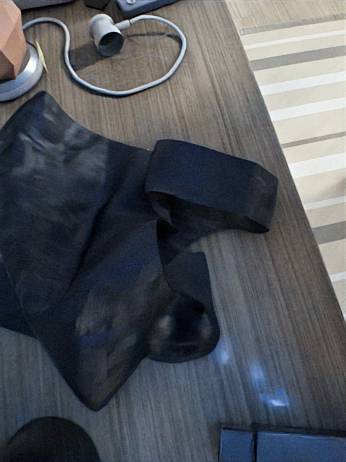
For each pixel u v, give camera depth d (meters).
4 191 0.338
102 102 0.444
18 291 0.303
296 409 0.311
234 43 0.470
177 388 0.322
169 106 0.437
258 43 1.521
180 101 0.439
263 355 0.329
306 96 1.407
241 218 0.376
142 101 0.442
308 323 0.337
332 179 1.270
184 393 0.320
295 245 0.366
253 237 0.371
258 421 0.309
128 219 0.347
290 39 1.523
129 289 0.270
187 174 0.326
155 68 0.460
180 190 0.325
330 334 0.333
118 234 0.303
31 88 0.455
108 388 0.295
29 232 0.324
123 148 0.409
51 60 0.474
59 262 0.330
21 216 0.329
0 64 0.400
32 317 0.286
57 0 0.502
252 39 1.531
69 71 0.465
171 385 0.323
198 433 0.308
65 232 0.352
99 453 0.305
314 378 0.320
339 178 1.270
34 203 0.340
